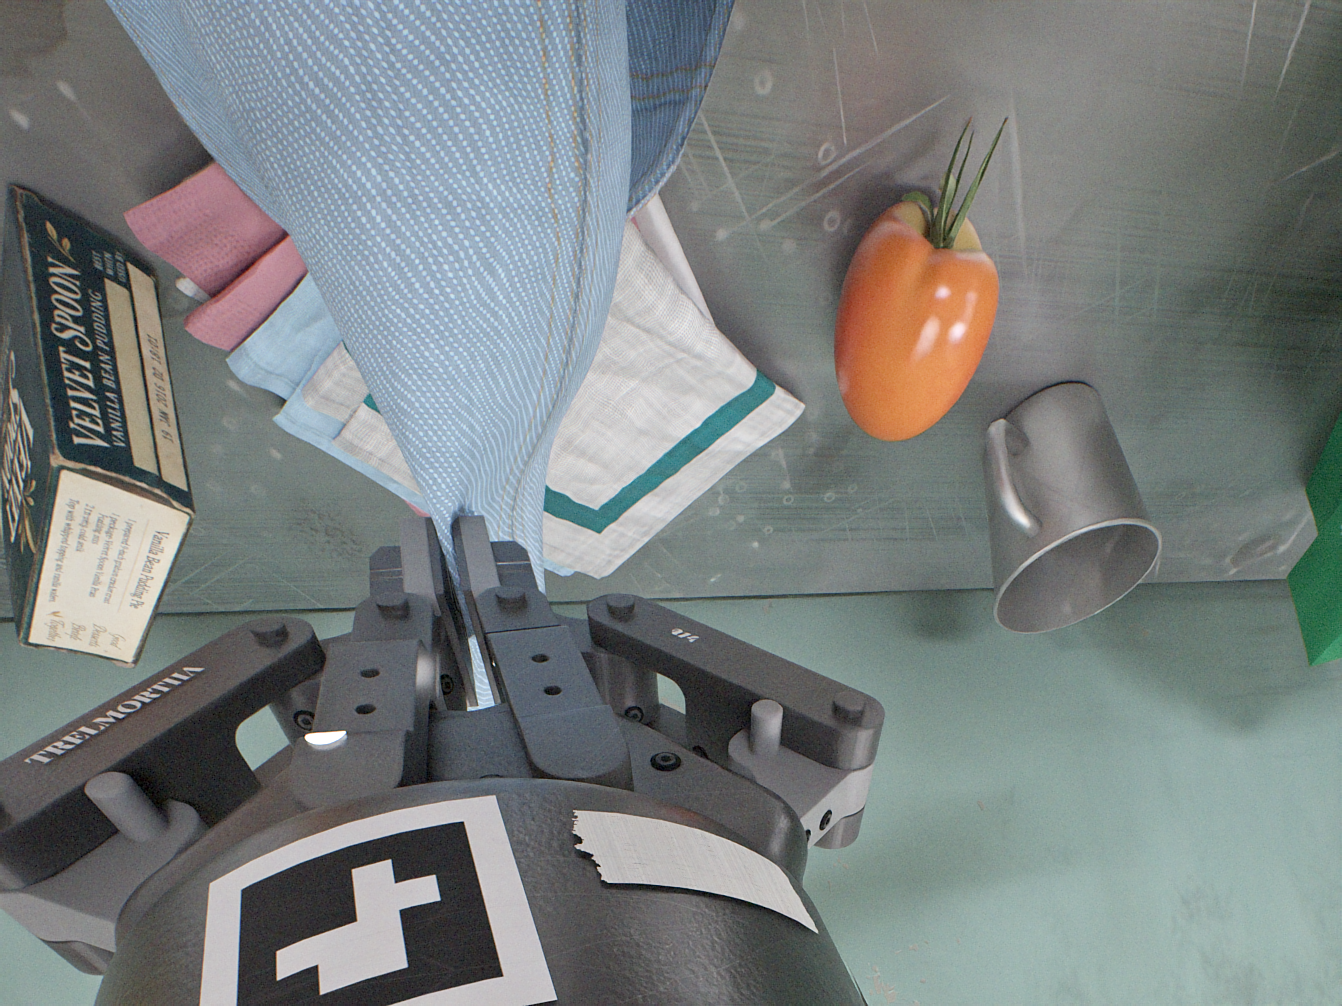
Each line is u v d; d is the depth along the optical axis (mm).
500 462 143
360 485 318
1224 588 558
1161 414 363
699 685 114
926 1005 464
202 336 235
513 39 106
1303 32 223
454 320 119
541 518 194
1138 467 397
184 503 222
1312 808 552
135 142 200
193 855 80
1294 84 236
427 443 126
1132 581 367
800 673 113
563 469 311
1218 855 528
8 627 375
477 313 120
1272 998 524
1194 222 273
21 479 224
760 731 107
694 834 57
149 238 206
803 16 200
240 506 318
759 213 244
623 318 247
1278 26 221
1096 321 306
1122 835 511
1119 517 317
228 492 310
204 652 103
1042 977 484
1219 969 516
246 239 215
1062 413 329
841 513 389
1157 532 328
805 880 455
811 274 266
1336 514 374
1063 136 238
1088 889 500
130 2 166
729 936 51
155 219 203
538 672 98
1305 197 272
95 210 212
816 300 276
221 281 227
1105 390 342
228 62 105
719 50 164
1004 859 488
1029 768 501
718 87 211
